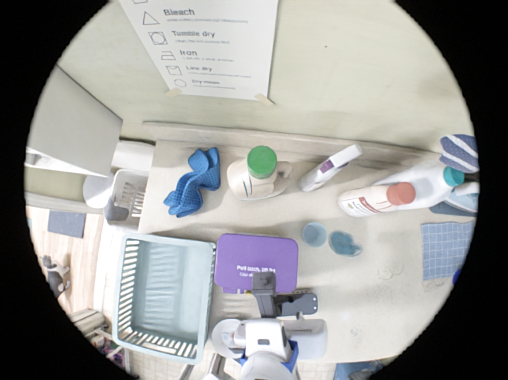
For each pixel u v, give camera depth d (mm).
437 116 366
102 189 1110
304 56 289
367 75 304
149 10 225
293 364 285
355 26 225
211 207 609
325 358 508
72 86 373
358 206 501
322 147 573
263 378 243
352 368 1064
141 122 581
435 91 300
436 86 287
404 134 466
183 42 280
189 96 428
